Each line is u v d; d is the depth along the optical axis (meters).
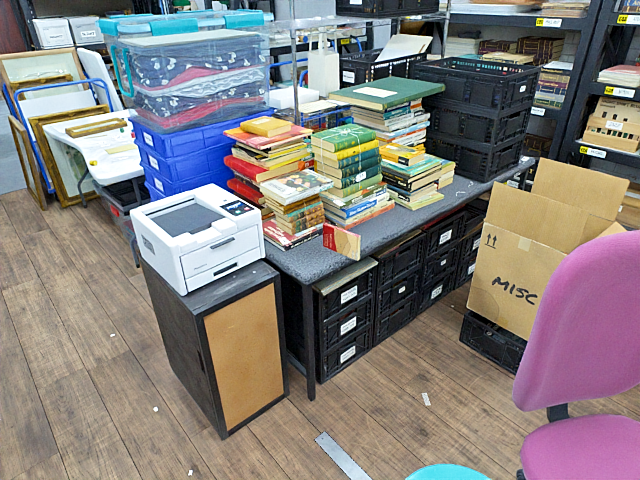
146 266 1.802
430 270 2.432
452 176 2.324
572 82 3.067
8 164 4.854
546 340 1.129
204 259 1.572
